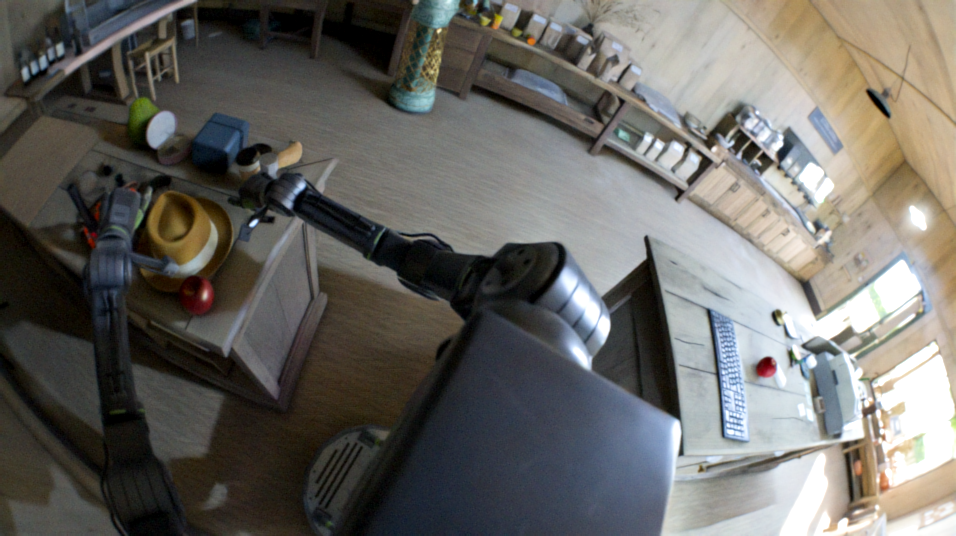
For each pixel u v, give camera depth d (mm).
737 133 3336
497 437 147
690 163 3237
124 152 602
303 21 2846
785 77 2546
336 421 1215
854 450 2490
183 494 765
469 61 2667
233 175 737
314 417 1187
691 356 827
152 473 190
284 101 2127
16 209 290
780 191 3843
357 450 982
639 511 146
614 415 175
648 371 931
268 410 1120
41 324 637
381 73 2806
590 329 262
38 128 398
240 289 603
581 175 2971
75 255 412
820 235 3756
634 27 2583
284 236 716
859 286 3346
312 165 857
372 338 1474
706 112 3280
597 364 1220
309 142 1983
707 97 3123
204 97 1851
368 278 1630
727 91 2980
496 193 2352
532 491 137
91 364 772
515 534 122
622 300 1186
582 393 176
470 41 2509
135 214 336
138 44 1894
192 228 518
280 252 777
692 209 3713
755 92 2858
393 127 2372
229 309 571
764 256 4216
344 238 534
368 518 108
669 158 3242
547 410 163
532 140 2999
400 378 1423
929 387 1609
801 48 2167
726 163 3239
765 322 1145
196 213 533
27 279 632
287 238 729
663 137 3703
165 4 1290
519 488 136
